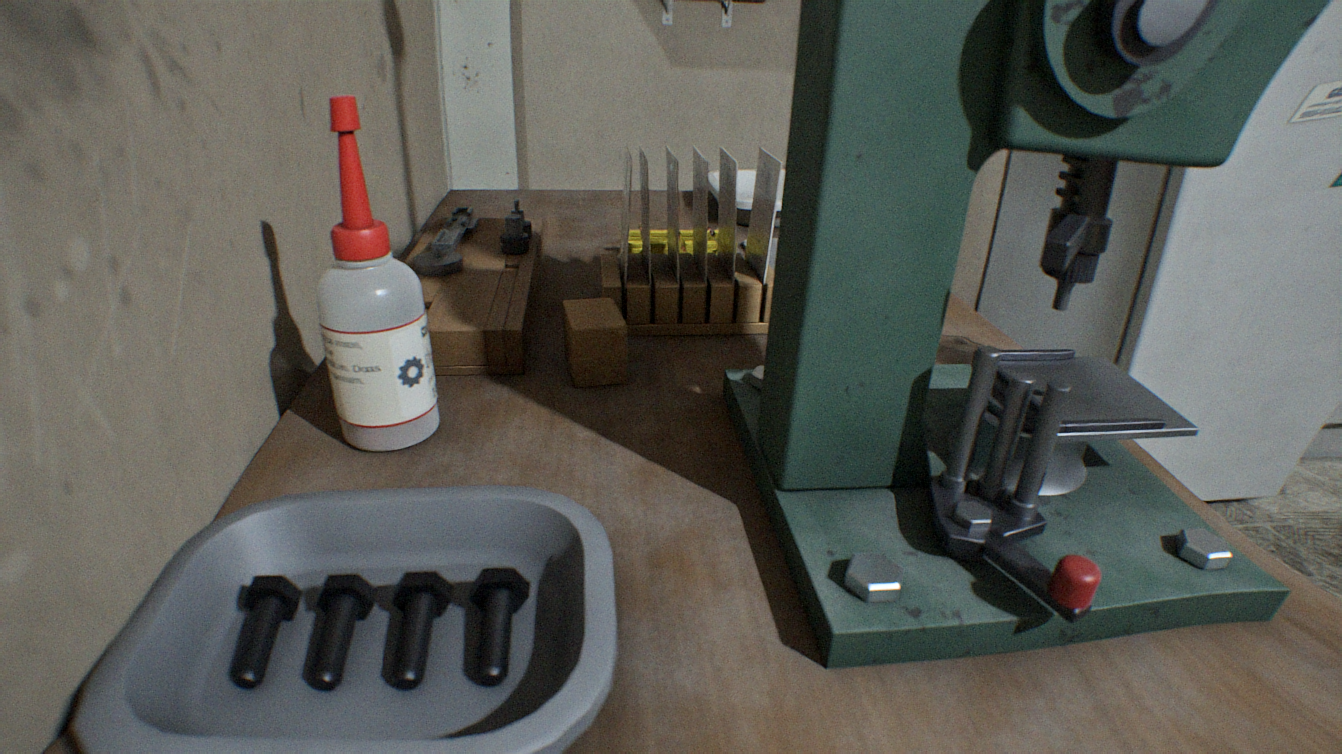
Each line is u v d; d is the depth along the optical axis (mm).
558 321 483
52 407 202
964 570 249
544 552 259
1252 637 240
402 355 315
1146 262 1397
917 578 244
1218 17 197
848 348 257
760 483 311
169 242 266
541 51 1650
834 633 222
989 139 226
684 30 1661
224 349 317
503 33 1589
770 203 449
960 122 223
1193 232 1307
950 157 228
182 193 275
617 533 286
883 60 212
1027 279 1818
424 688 213
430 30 760
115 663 186
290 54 381
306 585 249
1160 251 1339
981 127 224
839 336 255
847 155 225
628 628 242
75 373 211
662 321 461
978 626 228
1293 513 1697
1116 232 1469
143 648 193
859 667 230
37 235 200
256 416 351
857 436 276
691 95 1732
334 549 260
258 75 341
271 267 370
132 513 239
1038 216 1755
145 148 247
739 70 1716
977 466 303
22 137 200
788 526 269
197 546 232
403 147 655
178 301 275
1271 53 212
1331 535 1627
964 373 390
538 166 1774
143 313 249
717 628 243
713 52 1690
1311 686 224
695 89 1727
